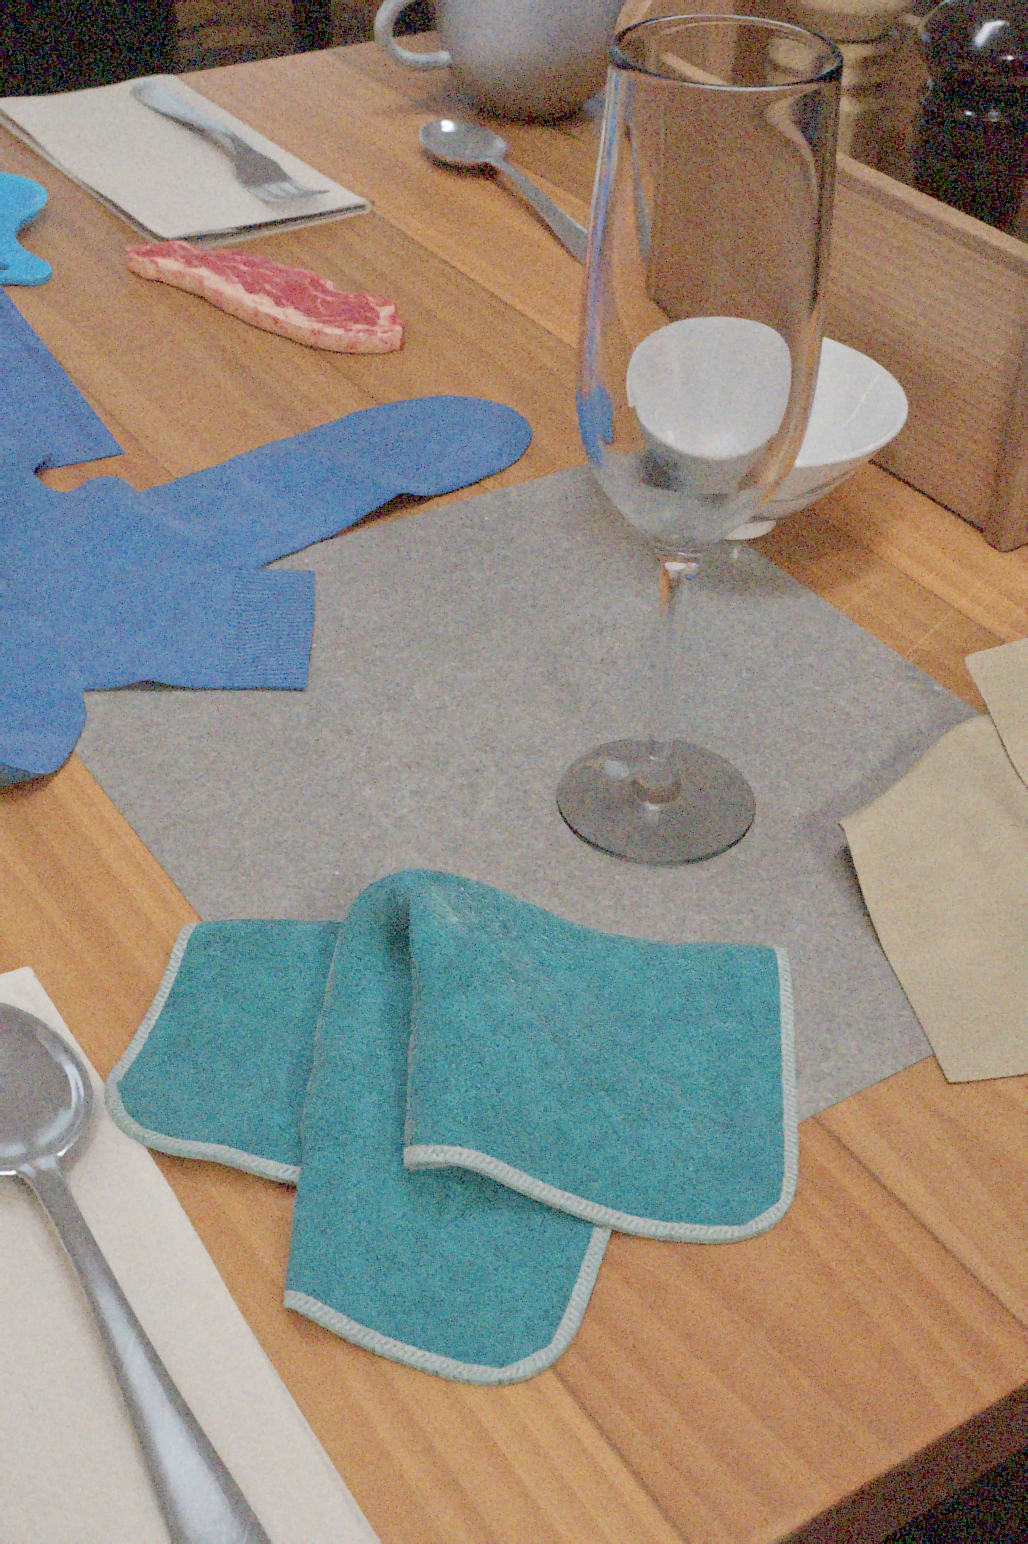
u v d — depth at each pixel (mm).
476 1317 419
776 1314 425
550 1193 435
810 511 701
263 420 744
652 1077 465
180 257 838
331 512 684
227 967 497
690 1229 440
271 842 546
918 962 512
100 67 1191
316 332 789
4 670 599
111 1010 493
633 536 682
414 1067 445
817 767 580
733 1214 444
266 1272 430
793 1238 441
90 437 728
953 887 523
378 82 1053
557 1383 410
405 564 664
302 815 555
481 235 891
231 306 813
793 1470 395
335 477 696
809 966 512
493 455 722
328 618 636
